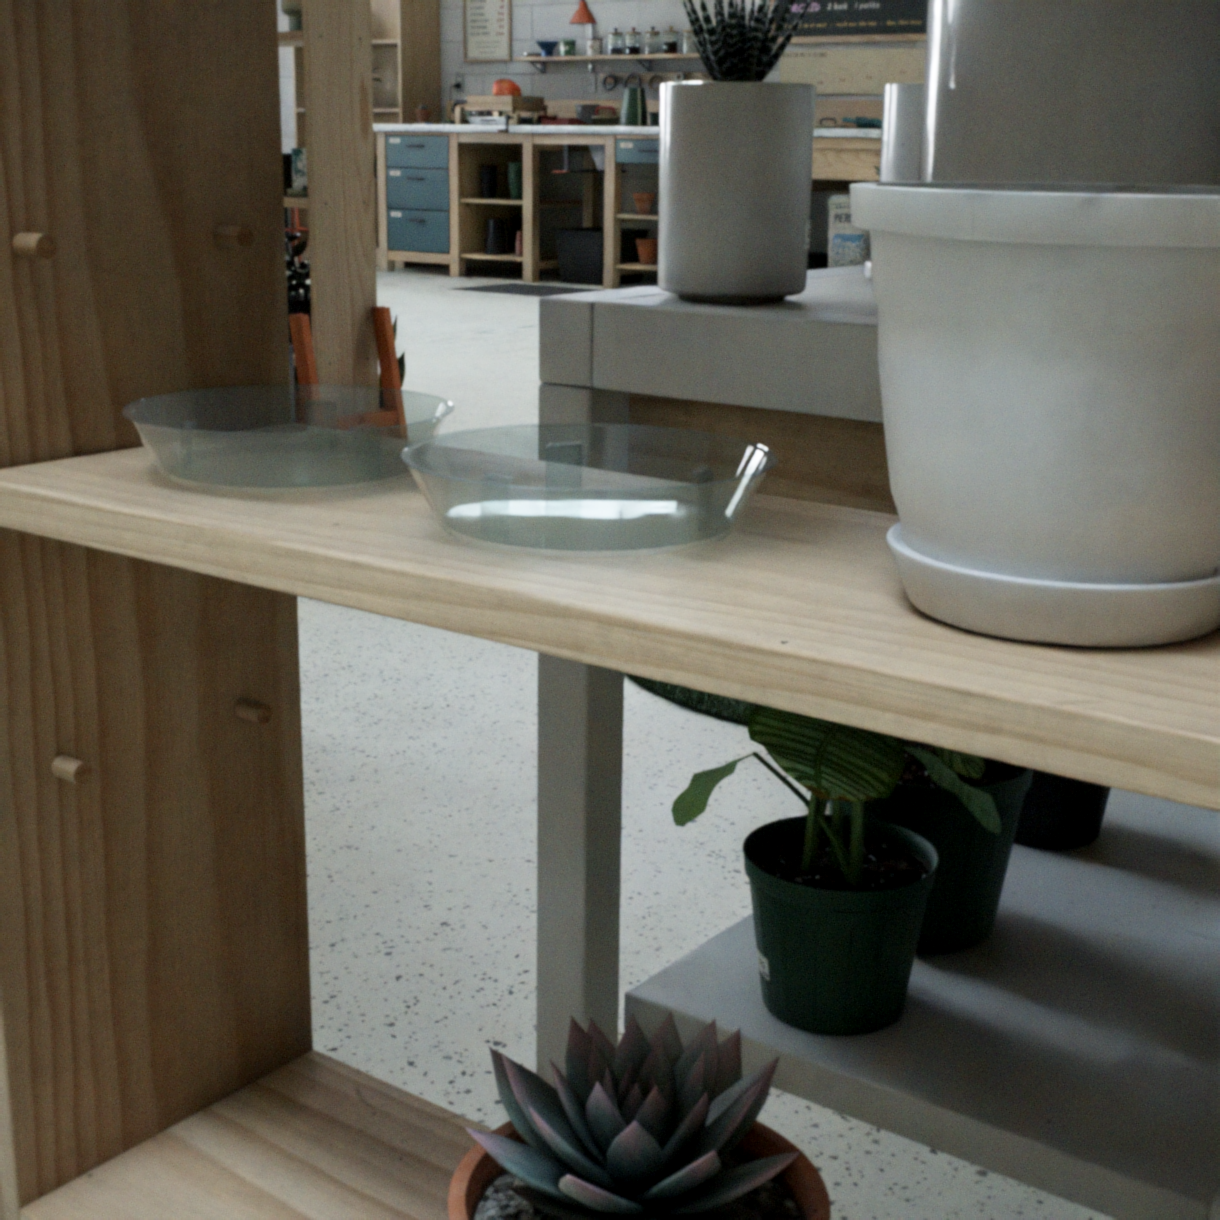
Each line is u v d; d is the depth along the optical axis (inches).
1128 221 17.13
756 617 20.38
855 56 373.78
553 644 21.22
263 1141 33.88
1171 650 19.29
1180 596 18.91
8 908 30.39
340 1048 65.10
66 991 31.72
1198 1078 42.59
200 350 31.73
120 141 29.59
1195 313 17.66
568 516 25.66
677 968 47.85
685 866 81.82
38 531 27.21
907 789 46.92
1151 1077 42.60
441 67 443.76
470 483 27.98
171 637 32.31
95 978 32.22
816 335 35.81
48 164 28.55
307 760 94.94
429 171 418.10
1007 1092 41.83
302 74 456.82
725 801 89.92
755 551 23.64
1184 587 18.86
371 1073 63.40
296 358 147.19
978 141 35.12
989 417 18.57
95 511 26.22
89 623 30.76
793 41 381.40
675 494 27.35
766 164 37.74
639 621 20.35
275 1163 33.17
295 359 147.29
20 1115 31.36
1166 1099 41.63
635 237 406.03
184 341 31.40
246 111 31.65
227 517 25.26
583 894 42.92
